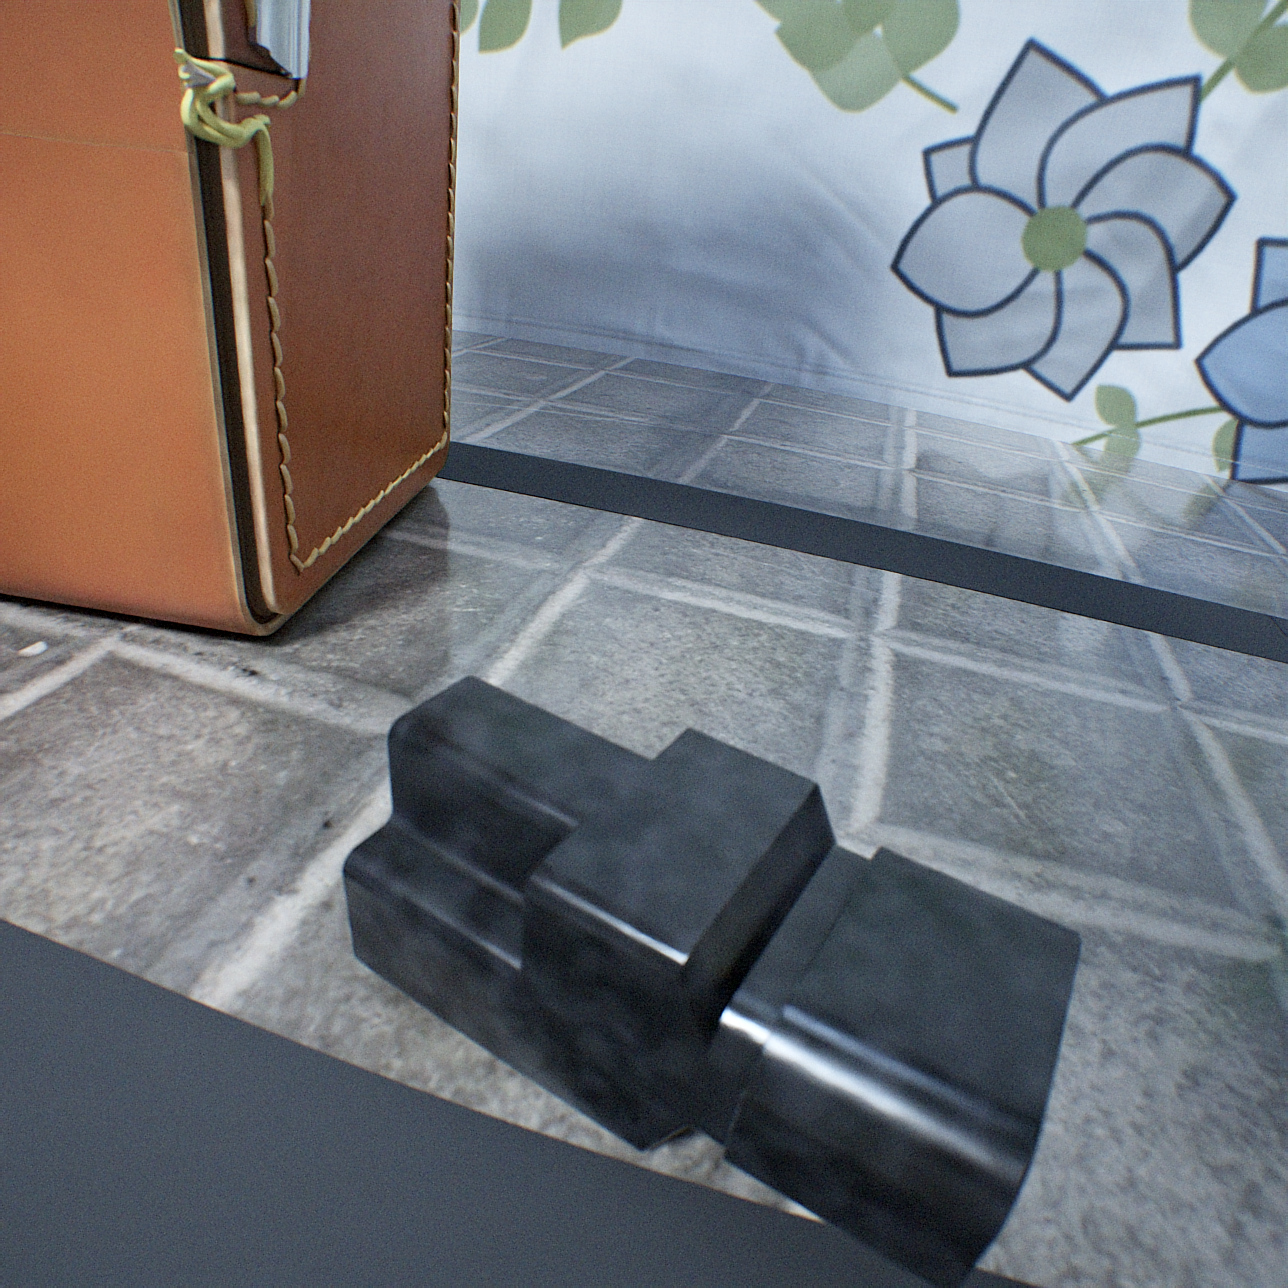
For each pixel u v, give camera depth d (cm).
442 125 15.5
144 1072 6.8
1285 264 27.6
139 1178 6.1
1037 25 26.4
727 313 33.9
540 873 6.0
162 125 8.9
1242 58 25.4
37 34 8.6
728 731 12.5
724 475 22.9
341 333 13.1
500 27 30.8
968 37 27.1
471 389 28.1
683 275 33.6
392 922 7.3
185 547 11.7
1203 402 30.4
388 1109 6.9
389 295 14.7
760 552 18.6
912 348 32.6
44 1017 7.1
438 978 7.2
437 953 7.1
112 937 8.0
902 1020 5.5
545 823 6.6
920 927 6.3
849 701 13.6
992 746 13.0
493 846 7.1
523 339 36.7
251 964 8.0
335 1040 7.4
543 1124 7.0
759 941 6.1
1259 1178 7.1
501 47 31.1
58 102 8.9
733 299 33.5
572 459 22.7
